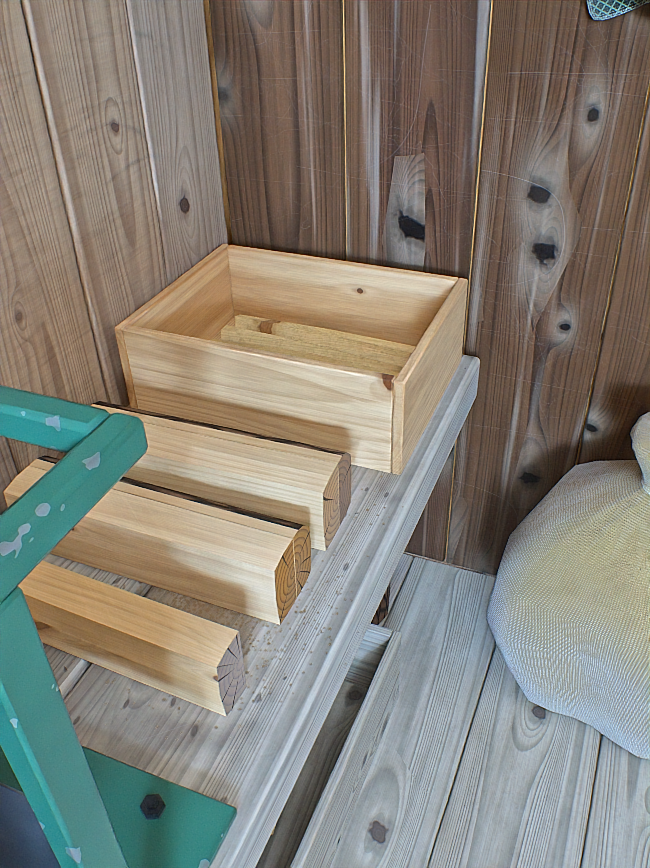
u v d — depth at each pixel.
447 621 1.147
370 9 0.826
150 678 0.579
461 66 0.824
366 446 0.783
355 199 0.955
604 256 0.879
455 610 1.164
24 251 0.709
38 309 0.742
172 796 0.510
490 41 0.800
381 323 0.967
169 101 0.865
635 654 0.816
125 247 0.847
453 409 0.884
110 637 0.568
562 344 0.958
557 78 0.795
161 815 0.500
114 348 0.867
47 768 0.304
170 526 0.634
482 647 1.107
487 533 1.174
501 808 0.915
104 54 0.750
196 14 0.877
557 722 1.006
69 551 0.689
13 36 0.643
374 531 0.724
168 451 0.707
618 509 0.827
